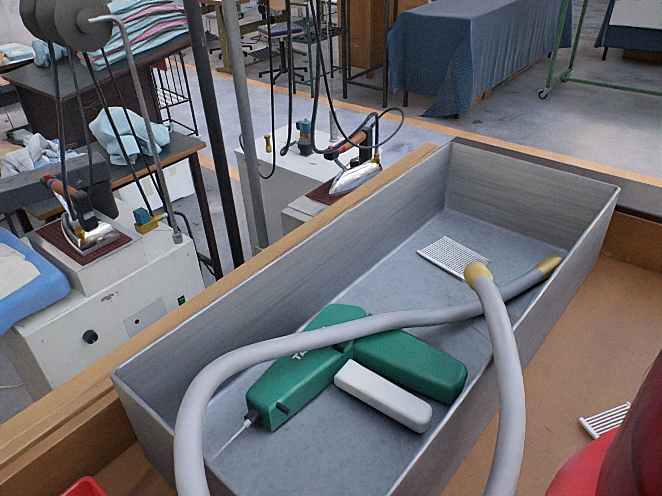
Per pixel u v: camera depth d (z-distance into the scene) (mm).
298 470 326
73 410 316
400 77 4388
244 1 5008
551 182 480
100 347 1369
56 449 301
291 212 1430
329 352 372
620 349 402
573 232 490
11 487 285
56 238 1352
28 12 1139
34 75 2690
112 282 1333
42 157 1768
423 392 364
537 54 5076
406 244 525
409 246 522
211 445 344
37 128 2943
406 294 462
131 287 1381
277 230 1876
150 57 2685
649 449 101
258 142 1851
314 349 374
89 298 1293
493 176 518
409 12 4017
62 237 1354
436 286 469
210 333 347
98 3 1095
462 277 472
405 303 452
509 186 512
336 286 455
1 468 290
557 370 388
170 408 343
